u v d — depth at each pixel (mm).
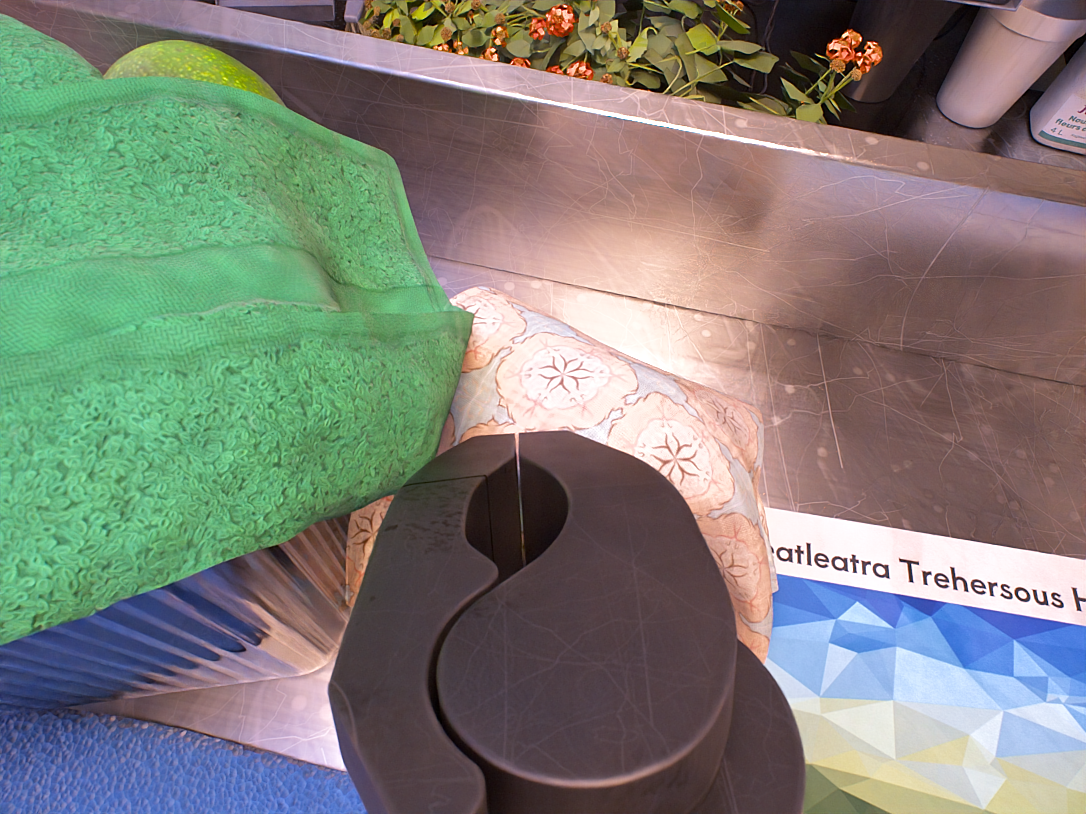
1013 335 308
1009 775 247
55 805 223
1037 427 317
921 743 250
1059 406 324
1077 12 1379
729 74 987
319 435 148
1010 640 270
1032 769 249
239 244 159
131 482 126
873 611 271
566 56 782
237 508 136
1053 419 320
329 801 228
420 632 108
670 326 331
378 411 161
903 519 291
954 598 276
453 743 94
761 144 249
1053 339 305
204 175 165
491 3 888
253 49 257
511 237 317
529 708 94
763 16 1666
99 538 123
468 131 270
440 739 90
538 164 277
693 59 784
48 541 120
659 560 122
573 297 335
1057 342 306
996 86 1422
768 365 324
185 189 161
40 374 123
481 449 179
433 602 114
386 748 89
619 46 739
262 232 166
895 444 308
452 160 284
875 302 307
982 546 287
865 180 253
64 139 155
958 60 1462
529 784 85
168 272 143
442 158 284
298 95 271
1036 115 1514
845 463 302
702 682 96
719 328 332
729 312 332
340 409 152
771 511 288
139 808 224
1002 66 1385
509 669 100
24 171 149
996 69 1395
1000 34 1348
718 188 269
